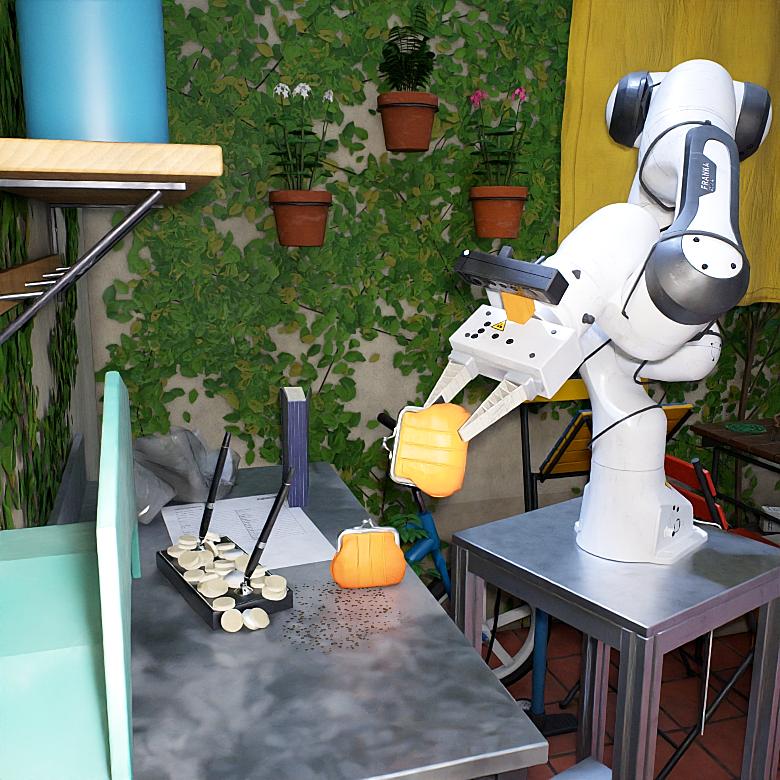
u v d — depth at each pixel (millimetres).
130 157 513
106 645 165
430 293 2230
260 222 2054
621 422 1183
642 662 1022
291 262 2093
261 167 2022
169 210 1978
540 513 1410
